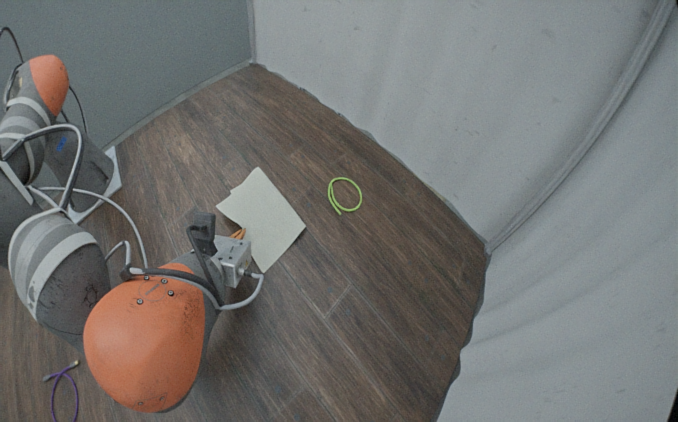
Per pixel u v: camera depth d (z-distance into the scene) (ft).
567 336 0.307
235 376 1.210
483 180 1.346
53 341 1.245
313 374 1.184
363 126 2.384
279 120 2.574
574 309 0.306
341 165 2.113
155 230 1.849
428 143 1.722
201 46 8.328
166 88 8.275
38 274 0.533
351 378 1.139
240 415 1.076
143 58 6.919
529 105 0.791
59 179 1.729
